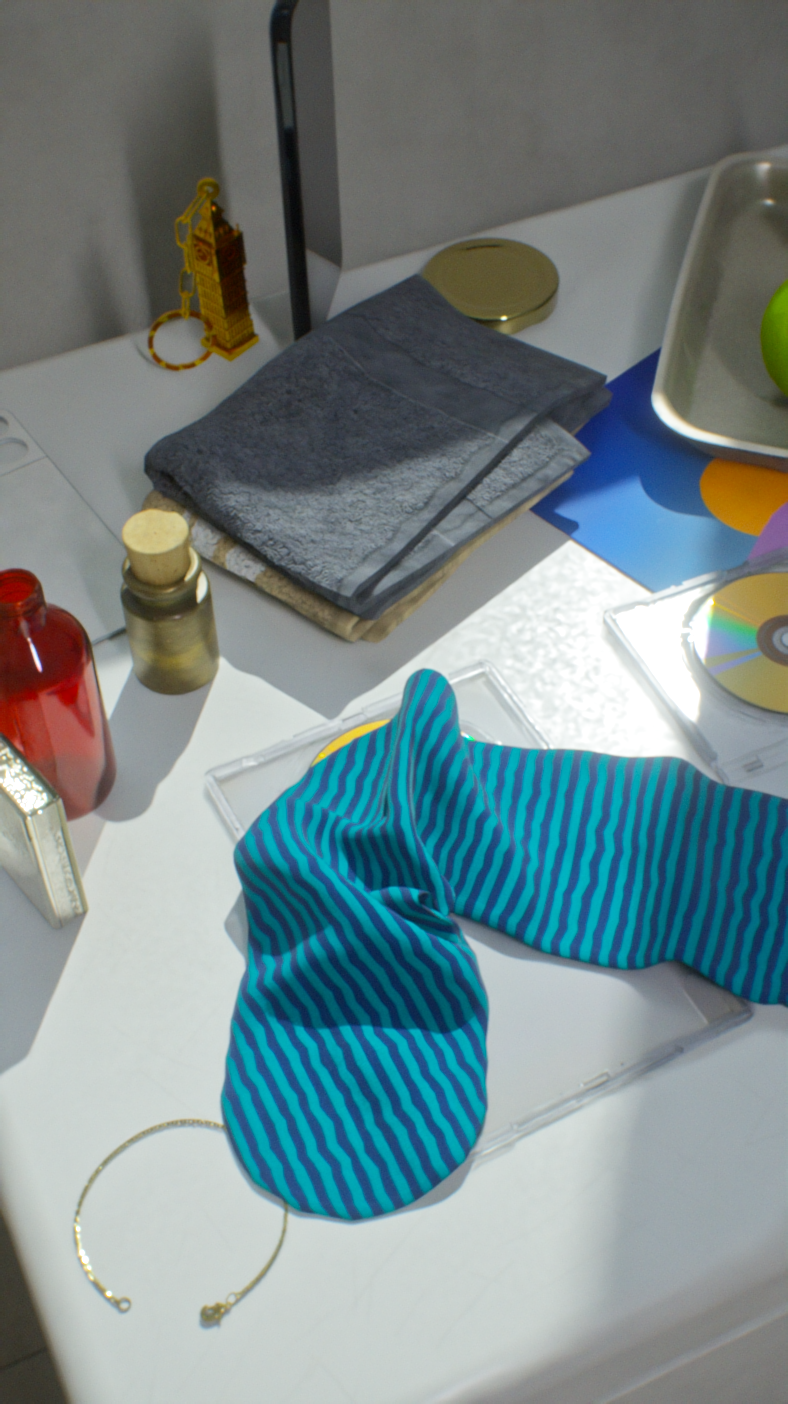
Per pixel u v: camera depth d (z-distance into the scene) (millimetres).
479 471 726
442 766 631
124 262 1018
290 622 716
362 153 1036
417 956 580
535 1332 524
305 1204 549
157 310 1050
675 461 774
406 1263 539
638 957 601
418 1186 550
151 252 1021
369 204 1064
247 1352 522
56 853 593
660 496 759
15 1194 558
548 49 1042
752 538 741
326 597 685
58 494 765
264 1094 574
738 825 635
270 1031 590
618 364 821
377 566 689
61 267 1002
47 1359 1377
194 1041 590
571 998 598
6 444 791
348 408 751
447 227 1101
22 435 791
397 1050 576
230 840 645
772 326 760
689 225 893
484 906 613
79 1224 549
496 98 1051
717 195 868
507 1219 547
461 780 628
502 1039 588
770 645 696
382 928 581
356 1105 570
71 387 817
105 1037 592
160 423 799
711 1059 583
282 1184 553
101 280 1019
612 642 706
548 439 744
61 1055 588
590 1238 543
